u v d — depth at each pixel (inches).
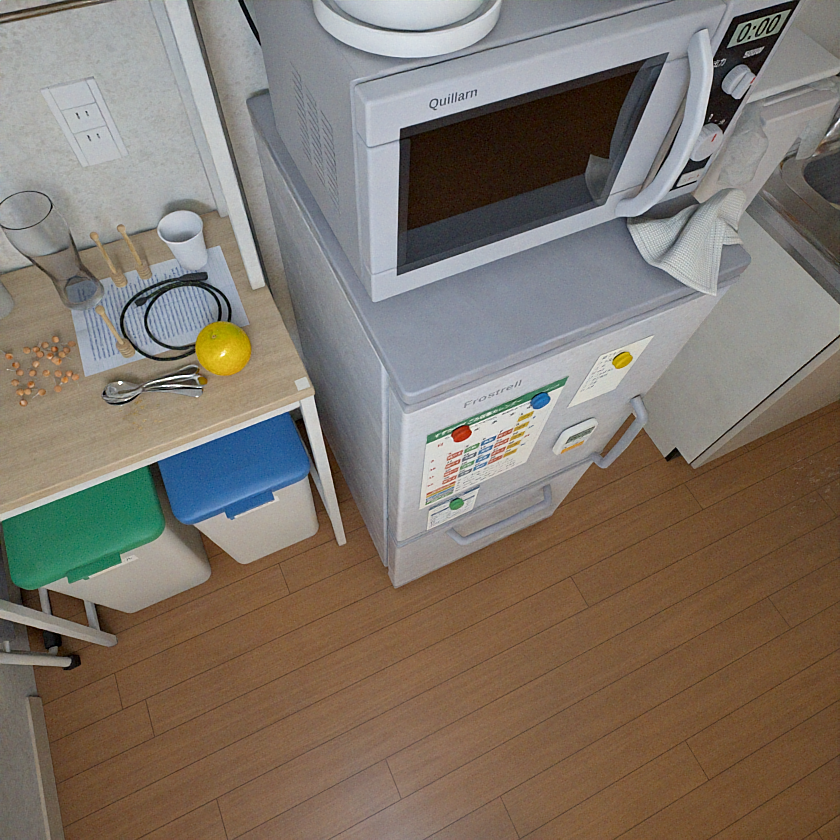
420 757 54.94
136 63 31.43
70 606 60.60
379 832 52.18
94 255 38.59
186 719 56.02
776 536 65.55
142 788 53.37
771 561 64.22
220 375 33.47
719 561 64.12
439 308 26.91
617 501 67.12
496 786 53.98
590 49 19.22
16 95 30.28
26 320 36.07
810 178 50.32
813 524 66.28
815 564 64.16
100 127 33.04
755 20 21.28
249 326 36.18
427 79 17.93
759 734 56.38
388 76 17.99
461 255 25.51
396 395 26.25
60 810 52.49
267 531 56.69
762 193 45.66
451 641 59.78
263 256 46.87
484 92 18.83
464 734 55.90
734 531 65.73
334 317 33.44
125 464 32.37
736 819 53.16
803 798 54.02
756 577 63.38
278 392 34.06
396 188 20.64
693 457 64.81
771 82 34.16
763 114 34.24
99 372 34.45
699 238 27.49
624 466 69.16
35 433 32.54
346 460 56.57
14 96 30.28
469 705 57.07
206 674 57.89
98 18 29.06
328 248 28.48
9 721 50.95
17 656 49.87
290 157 31.42
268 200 42.56
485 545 61.89
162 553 49.83
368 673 58.23
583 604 61.73
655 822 52.93
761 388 52.57
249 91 35.32
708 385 58.56
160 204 39.04
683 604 61.91
